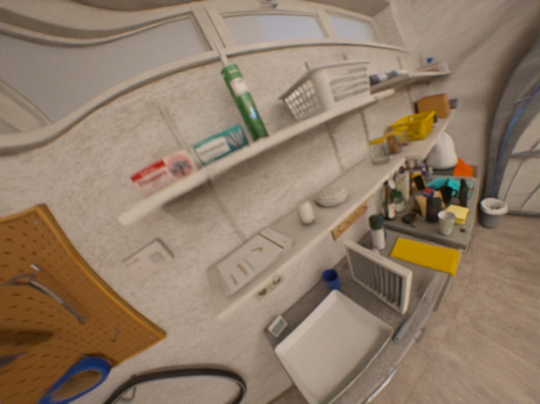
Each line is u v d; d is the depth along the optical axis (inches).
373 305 22.02
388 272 18.41
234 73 13.51
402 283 17.36
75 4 11.91
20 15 11.08
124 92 12.20
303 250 15.27
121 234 14.66
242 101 14.57
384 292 21.38
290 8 23.95
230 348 23.88
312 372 17.57
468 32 31.69
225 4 18.98
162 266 17.17
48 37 11.90
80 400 13.53
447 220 22.71
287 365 18.99
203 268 19.54
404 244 28.17
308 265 28.49
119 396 13.57
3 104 11.12
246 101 14.60
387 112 32.57
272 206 22.64
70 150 10.80
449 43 34.44
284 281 26.45
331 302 25.20
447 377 22.61
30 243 9.31
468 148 48.20
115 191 13.81
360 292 24.83
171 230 17.05
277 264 14.83
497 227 40.69
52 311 10.61
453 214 23.07
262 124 15.87
